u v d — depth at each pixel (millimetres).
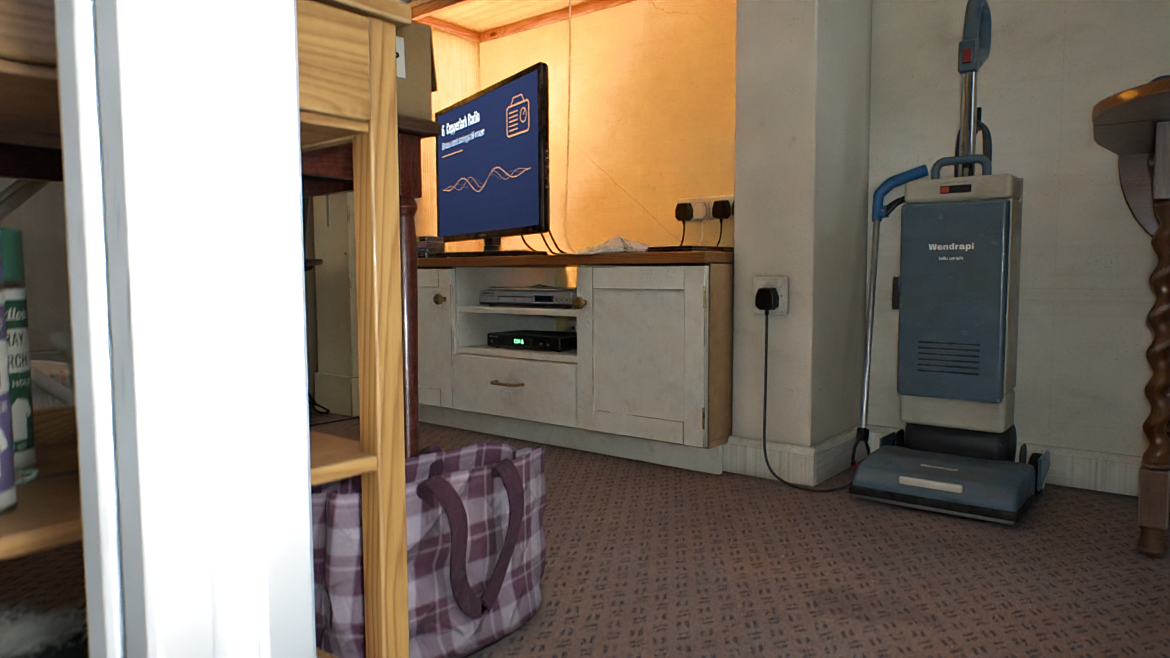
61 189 4126
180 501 153
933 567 1257
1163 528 1278
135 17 143
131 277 146
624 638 1016
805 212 1725
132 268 145
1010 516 1436
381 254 689
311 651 177
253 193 162
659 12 2340
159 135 147
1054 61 1711
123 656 167
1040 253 1750
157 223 147
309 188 1376
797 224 1739
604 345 1961
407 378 1232
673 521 1496
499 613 984
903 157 1923
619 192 2473
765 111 1771
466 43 2775
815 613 1088
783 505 1597
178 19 149
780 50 1739
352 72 653
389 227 694
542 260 2058
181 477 153
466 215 2386
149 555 150
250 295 163
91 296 160
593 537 1407
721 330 1821
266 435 166
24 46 473
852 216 1897
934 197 1620
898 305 1659
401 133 1195
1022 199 1612
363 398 706
